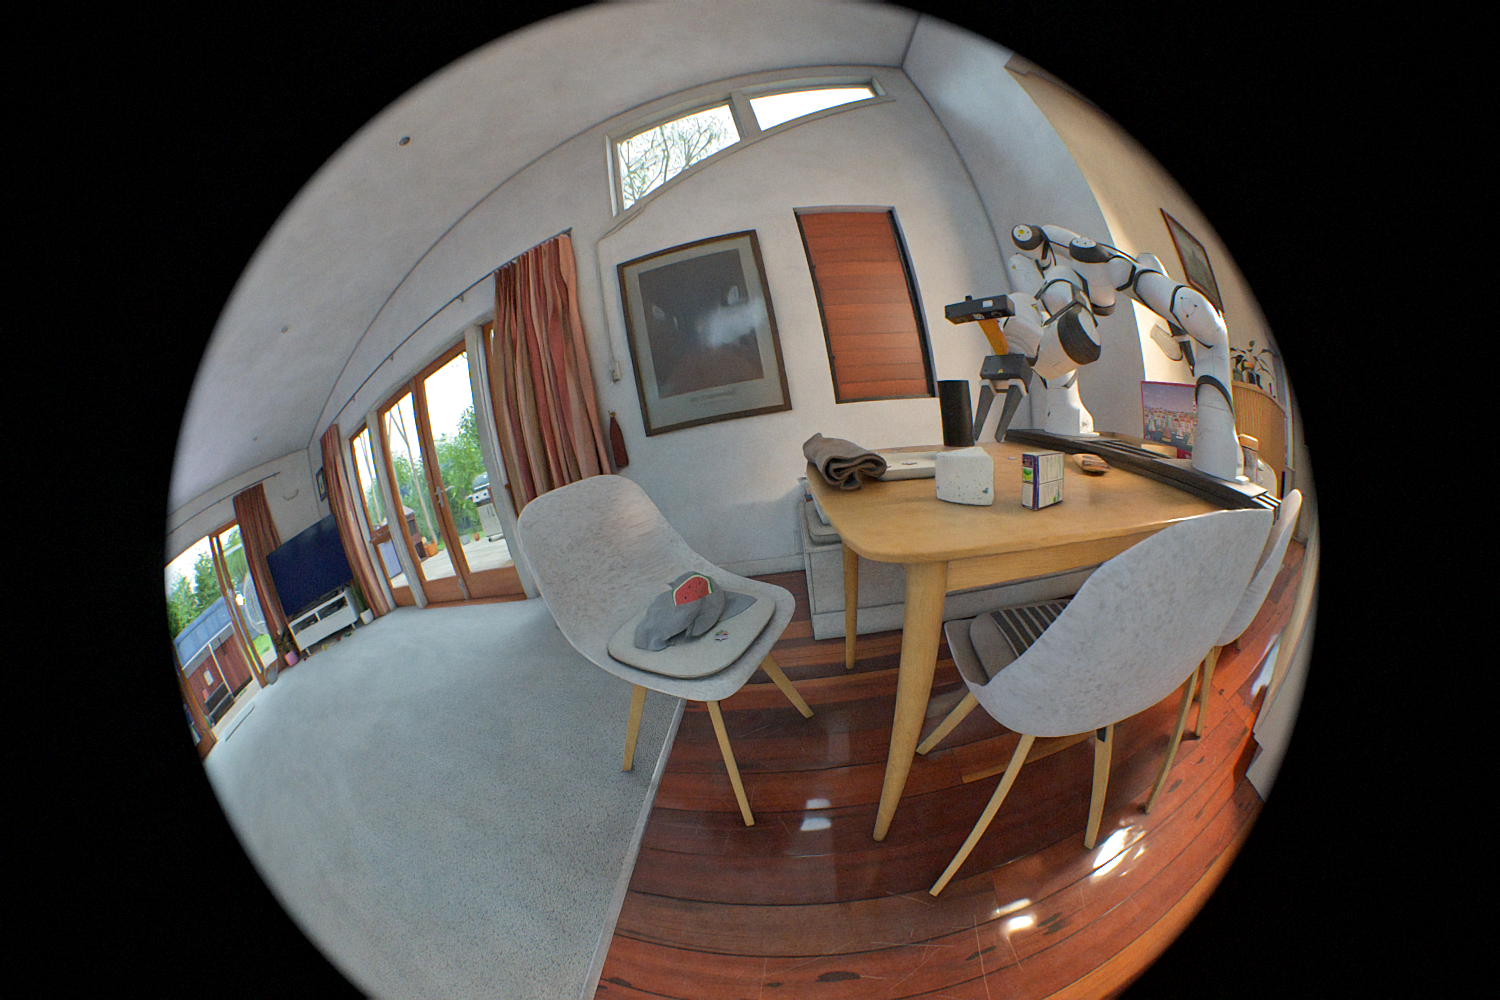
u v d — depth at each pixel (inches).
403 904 13.43
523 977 11.57
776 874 24.41
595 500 37.45
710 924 20.02
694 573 31.66
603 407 75.40
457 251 57.19
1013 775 17.05
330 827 17.24
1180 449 20.23
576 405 68.92
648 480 81.05
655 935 18.85
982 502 16.55
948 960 11.80
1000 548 12.34
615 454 78.03
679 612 30.65
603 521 37.93
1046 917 10.82
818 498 23.10
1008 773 17.38
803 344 66.55
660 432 75.43
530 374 67.78
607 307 66.08
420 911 13.85
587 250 59.99
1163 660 7.35
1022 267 25.04
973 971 9.73
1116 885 8.59
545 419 70.96
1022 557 15.59
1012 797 24.12
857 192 49.36
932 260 54.21
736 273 60.99
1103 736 15.12
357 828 20.37
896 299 62.24
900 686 19.09
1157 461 14.83
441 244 55.15
